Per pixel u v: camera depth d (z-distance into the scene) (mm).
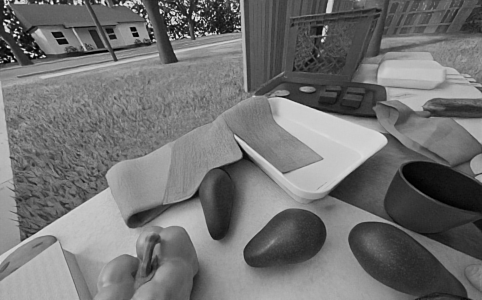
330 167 336
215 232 231
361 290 187
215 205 239
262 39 3131
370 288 188
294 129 466
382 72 668
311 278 200
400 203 219
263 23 2993
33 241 258
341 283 194
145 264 153
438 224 195
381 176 314
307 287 194
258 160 313
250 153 332
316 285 194
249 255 202
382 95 569
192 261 189
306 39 963
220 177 257
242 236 247
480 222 202
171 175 342
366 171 327
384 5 4486
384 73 660
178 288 147
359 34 629
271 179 332
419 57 738
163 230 183
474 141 322
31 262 210
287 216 199
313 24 706
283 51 4027
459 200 211
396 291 184
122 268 150
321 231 185
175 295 144
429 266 154
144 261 153
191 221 274
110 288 138
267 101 524
